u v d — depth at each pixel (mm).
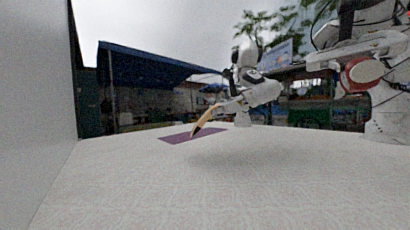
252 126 1064
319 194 248
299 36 9644
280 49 8088
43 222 202
